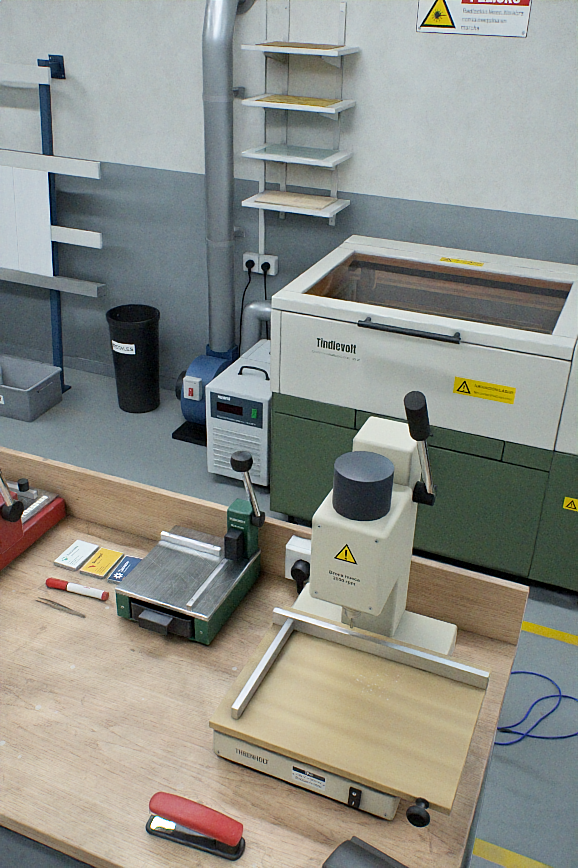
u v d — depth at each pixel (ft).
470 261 10.933
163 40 12.081
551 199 10.972
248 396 11.275
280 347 9.868
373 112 11.369
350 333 9.415
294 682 4.525
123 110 12.808
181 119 12.501
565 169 10.750
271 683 4.514
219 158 11.731
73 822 4.129
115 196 13.527
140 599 5.206
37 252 13.685
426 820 3.827
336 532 4.142
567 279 10.387
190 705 4.786
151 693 4.857
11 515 5.510
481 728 4.699
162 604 5.147
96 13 12.301
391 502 4.279
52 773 4.371
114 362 13.711
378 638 4.838
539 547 9.674
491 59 10.532
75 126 13.254
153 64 12.298
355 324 9.350
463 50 10.611
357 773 4.029
